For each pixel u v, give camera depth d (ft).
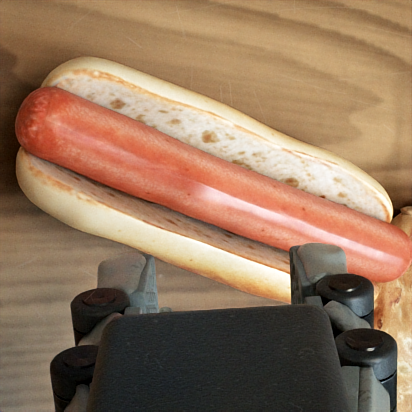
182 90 0.920
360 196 1.012
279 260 0.975
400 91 1.182
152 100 0.893
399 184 1.176
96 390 0.396
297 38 1.104
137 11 0.999
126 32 0.992
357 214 0.990
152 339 0.430
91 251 0.963
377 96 1.163
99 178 0.867
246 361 0.410
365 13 1.158
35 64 0.940
